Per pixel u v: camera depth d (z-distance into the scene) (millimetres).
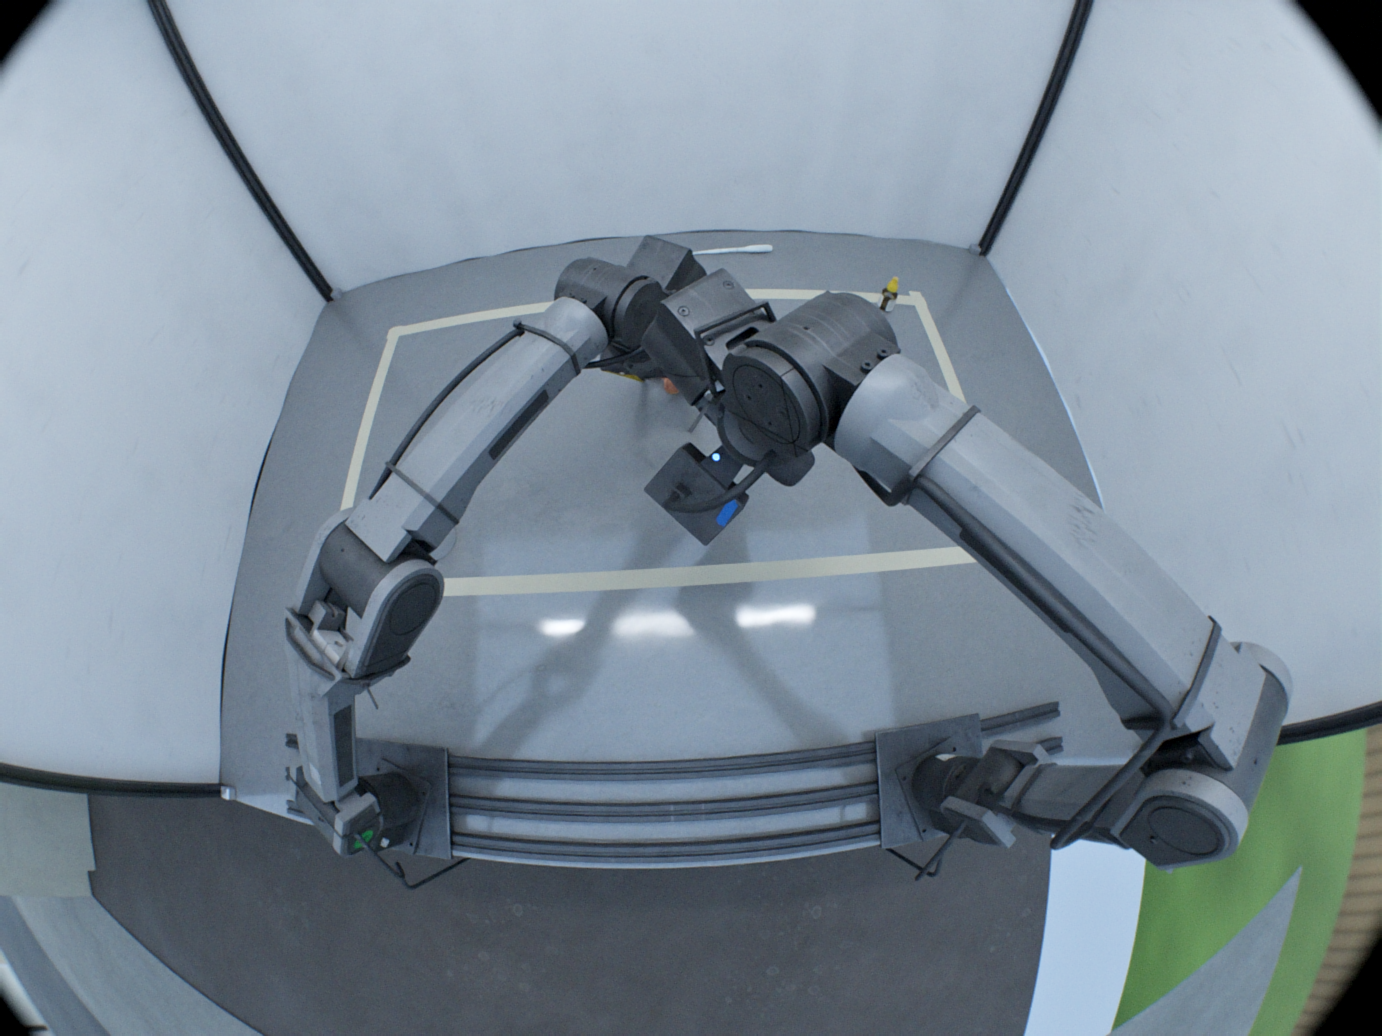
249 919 992
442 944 1040
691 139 653
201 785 440
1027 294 717
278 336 711
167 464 472
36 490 235
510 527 629
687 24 457
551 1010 964
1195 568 415
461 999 964
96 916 748
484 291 802
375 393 730
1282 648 248
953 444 174
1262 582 293
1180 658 114
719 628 572
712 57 511
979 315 747
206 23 208
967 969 932
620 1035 930
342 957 986
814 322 202
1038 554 150
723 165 702
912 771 470
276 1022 805
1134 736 473
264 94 394
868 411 187
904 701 528
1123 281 474
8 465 186
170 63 221
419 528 289
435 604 314
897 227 800
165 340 441
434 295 811
